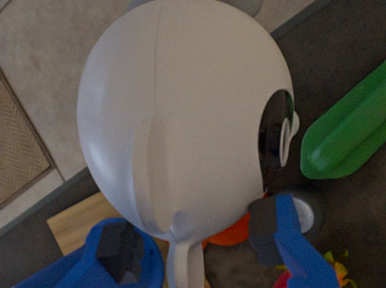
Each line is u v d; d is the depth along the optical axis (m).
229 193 0.154
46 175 1.815
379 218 0.511
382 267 0.520
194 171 0.149
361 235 0.523
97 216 0.669
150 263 0.630
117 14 1.548
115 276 0.178
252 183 0.160
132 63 0.159
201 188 0.150
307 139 0.493
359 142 0.427
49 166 1.794
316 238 0.546
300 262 0.141
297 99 0.527
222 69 0.156
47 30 1.686
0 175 1.914
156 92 0.152
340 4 0.489
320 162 0.447
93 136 0.164
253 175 0.159
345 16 0.489
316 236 0.501
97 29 1.592
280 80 0.172
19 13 1.728
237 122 0.154
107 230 0.179
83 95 0.174
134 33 0.167
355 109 0.425
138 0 0.209
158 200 0.134
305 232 0.506
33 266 0.762
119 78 0.160
